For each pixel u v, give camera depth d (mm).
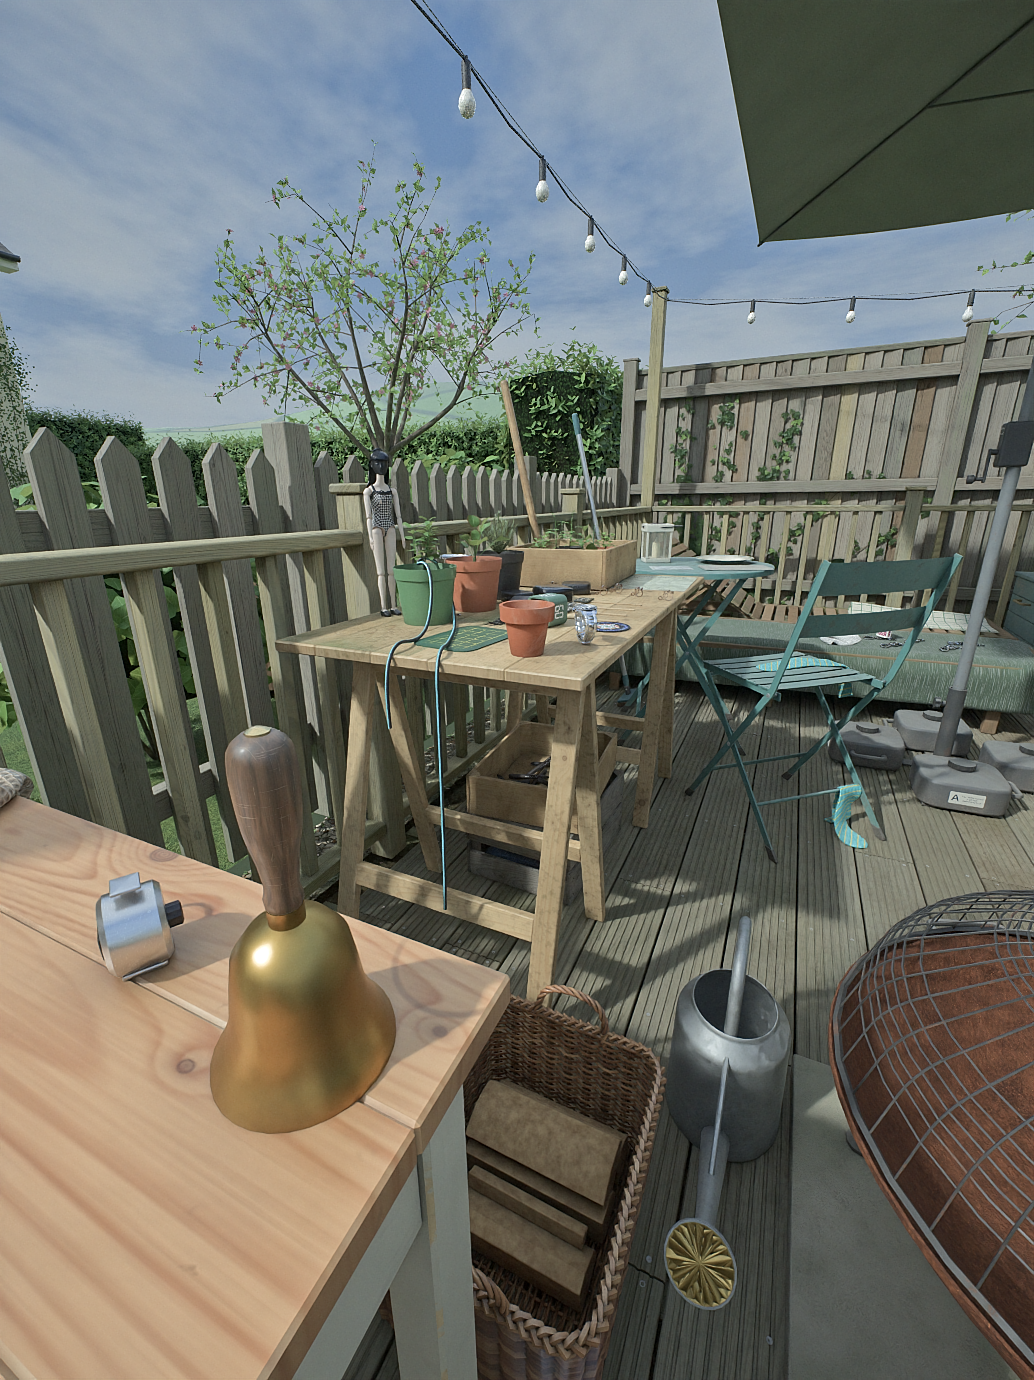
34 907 373
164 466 1245
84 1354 177
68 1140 236
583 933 1355
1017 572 3141
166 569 1846
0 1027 288
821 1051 1060
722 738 2463
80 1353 177
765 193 2145
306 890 1345
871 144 2075
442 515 2234
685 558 2495
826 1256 747
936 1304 702
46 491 1056
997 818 1814
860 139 2003
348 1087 249
